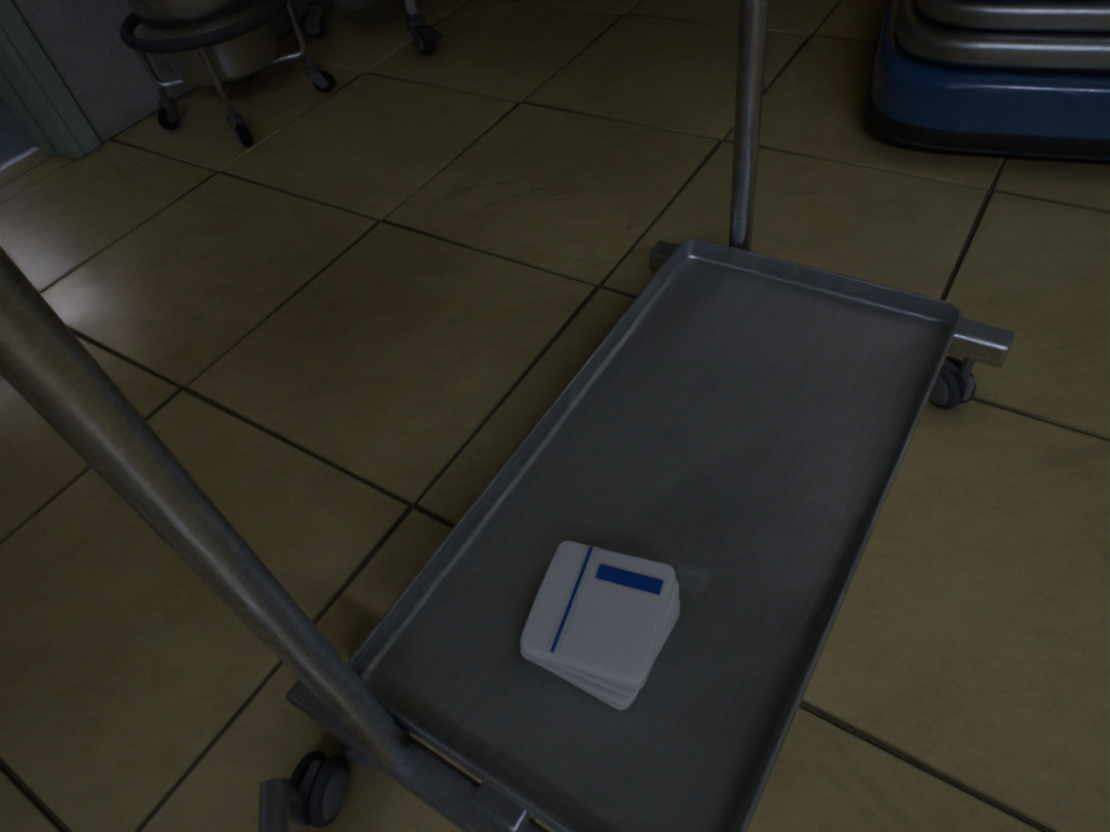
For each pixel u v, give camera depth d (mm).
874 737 640
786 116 1315
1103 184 1082
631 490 676
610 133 1353
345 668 454
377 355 1040
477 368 997
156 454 292
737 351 773
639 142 1320
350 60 1715
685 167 1250
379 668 595
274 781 569
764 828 605
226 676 752
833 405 710
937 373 687
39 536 904
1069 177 1103
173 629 796
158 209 1381
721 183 1206
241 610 366
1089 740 616
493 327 1047
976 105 1074
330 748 692
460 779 546
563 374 970
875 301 787
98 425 267
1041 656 664
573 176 1275
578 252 1135
